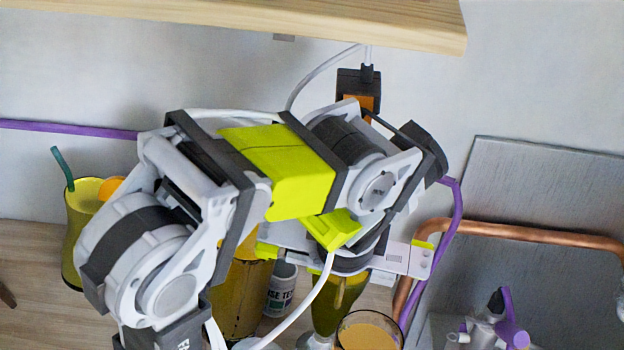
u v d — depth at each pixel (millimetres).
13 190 1288
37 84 1171
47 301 1228
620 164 1133
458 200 1160
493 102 1113
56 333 1197
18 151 1243
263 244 1014
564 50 1051
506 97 1105
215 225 729
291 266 1197
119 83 1158
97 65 1144
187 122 759
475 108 1122
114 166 1243
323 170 789
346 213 881
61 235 1299
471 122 1136
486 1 1025
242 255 1095
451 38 818
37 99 1186
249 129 803
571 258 1246
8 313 1215
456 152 1168
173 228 746
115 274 739
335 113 871
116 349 900
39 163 1253
